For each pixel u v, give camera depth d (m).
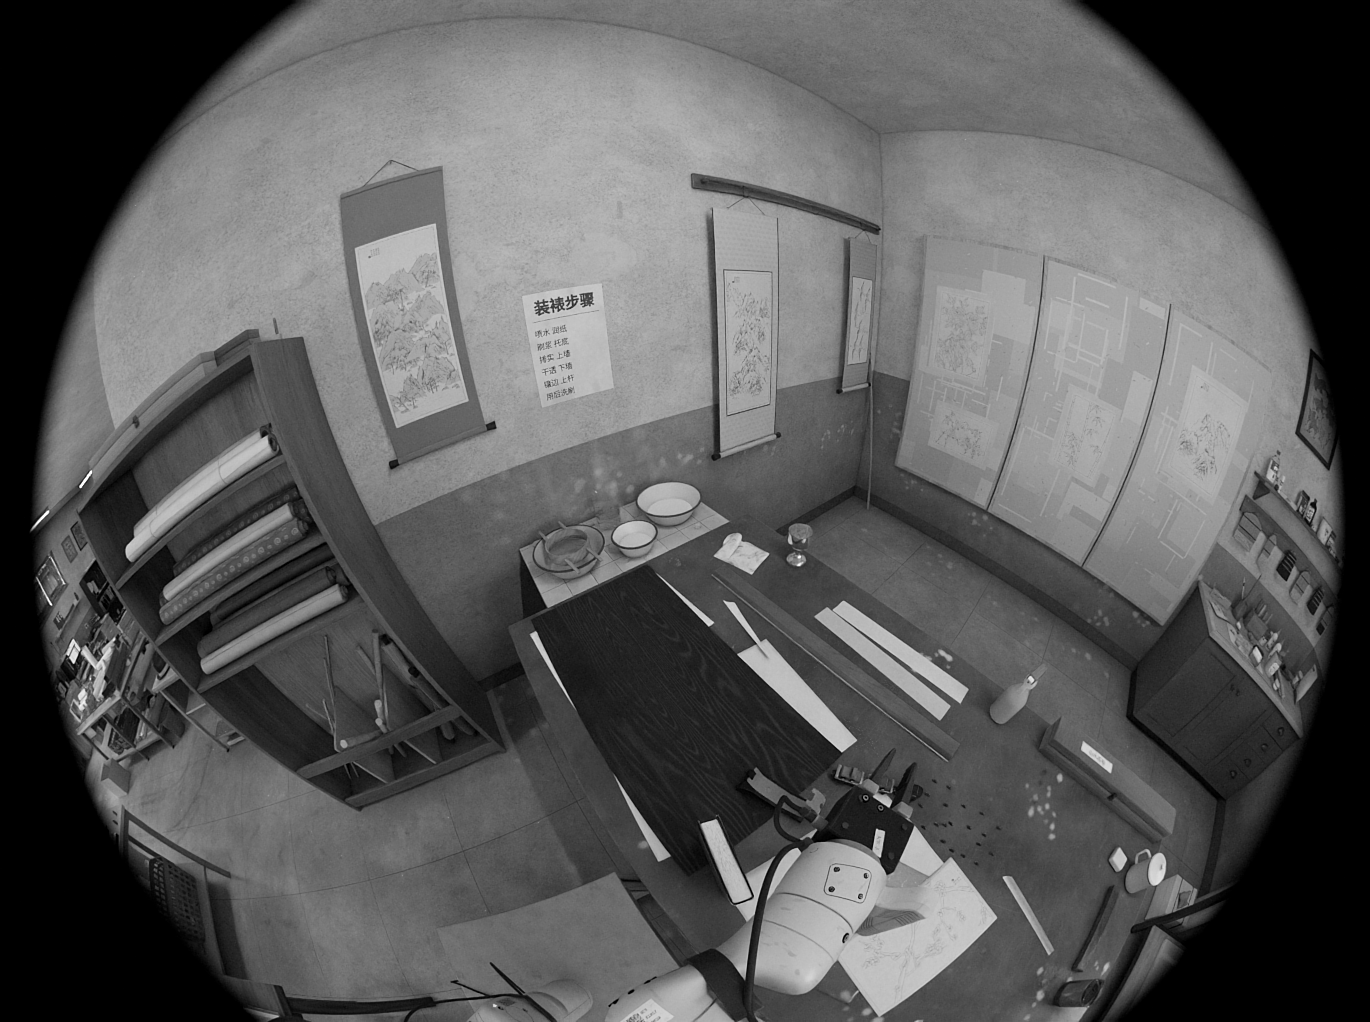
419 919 0.664
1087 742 0.473
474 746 1.381
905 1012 0.176
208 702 0.427
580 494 1.552
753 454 2.075
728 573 1.213
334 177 0.418
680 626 1.062
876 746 0.712
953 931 0.302
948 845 0.472
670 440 1.699
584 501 1.580
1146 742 0.770
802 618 1.059
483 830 1.097
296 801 0.883
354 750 0.914
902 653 0.914
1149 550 1.020
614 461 1.577
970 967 0.209
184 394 0.255
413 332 0.866
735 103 0.941
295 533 0.621
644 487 1.738
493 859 0.995
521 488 1.377
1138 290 0.637
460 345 0.984
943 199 1.353
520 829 1.130
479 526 1.333
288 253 0.459
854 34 0.450
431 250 0.765
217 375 0.318
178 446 0.384
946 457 2.166
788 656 0.956
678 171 1.052
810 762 0.705
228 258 0.295
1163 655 0.854
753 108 0.987
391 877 0.784
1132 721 0.925
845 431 2.549
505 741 1.475
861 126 1.270
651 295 1.300
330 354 0.726
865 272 1.823
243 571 0.529
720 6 0.404
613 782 0.696
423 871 0.864
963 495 2.148
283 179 0.289
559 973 0.322
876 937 0.349
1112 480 1.183
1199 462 0.617
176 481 0.405
